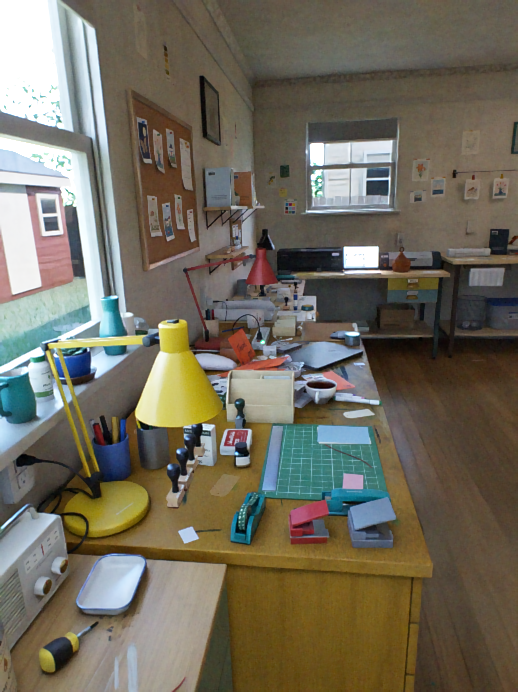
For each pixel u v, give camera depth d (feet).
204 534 3.093
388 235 15.413
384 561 2.811
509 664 4.773
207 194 8.638
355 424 4.566
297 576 2.996
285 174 15.282
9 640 2.293
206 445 3.864
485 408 10.637
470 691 4.523
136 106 5.323
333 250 14.228
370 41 11.298
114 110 4.844
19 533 2.501
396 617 2.989
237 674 3.297
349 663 3.142
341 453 4.023
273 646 3.184
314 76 14.210
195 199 7.845
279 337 7.680
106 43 4.653
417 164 14.706
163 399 2.486
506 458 8.561
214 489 3.582
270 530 3.111
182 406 2.480
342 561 2.844
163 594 2.621
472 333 14.060
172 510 3.351
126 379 5.191
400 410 10.678
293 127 14.858
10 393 2.968
